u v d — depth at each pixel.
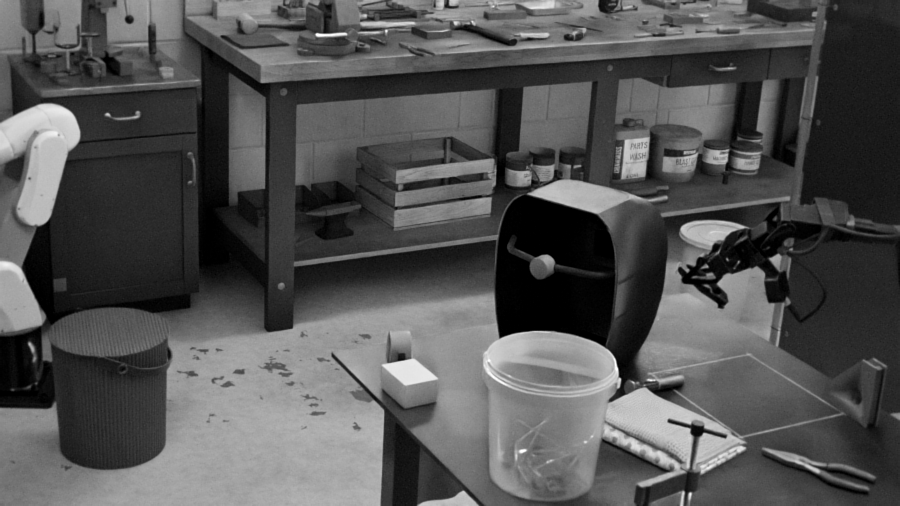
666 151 5.514
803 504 1.996
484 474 2.029
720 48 4.945
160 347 3.641
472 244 5.405
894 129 3.504
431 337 2.472
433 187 4.881
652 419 2.160
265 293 4.507
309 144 5.156
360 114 5.213
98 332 3.662
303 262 4.549
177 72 4.422
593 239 2.504
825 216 2.272
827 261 3.778
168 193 4.445
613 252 5.405
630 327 2.321
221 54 4.459
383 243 4.734
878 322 3.635
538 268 2.259
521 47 4.568
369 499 3.597
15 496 3.519
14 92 4.535
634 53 4.777
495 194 5.294
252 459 3.758
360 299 4.834
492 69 4.592
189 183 4.451
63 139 3.847
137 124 4.312
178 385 4.146
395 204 4.821
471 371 2.350
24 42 4.497
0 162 3.802
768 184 5.598
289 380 4.217
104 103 4.240
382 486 2.446
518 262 2.431
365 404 4.095
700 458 2.075
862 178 3.624
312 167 5.199
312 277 5.000
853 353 3.731
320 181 5.230
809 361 3.891
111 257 4.428
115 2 4.297
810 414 2.266
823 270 3.797
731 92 6.018
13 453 3.719
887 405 3.641
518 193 5.312
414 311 4.761
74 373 3.568
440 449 2.092
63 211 4.295
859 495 2.029
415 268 5.136
